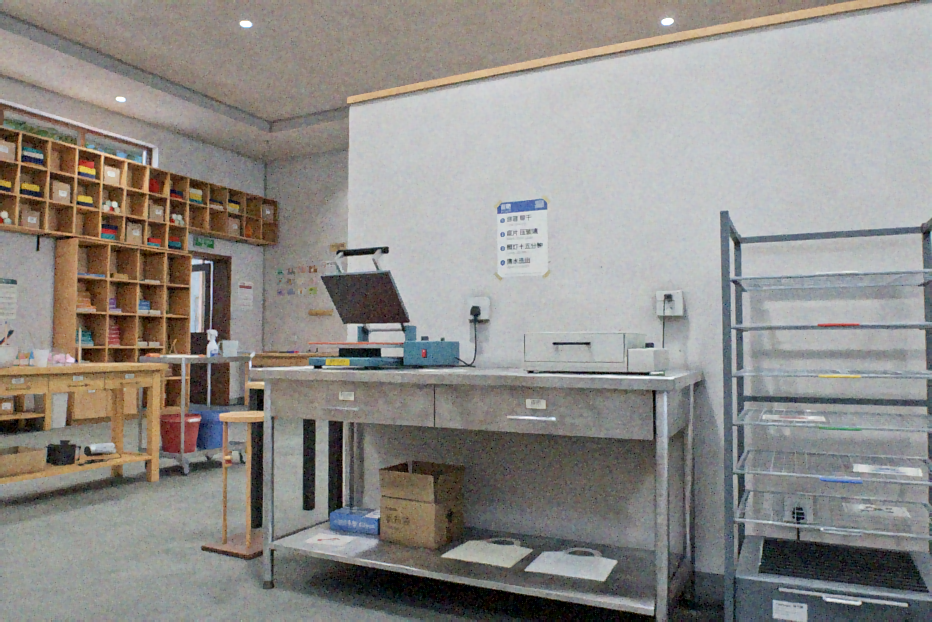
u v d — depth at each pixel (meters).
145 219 8.155
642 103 2.438
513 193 2.652
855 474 2.084
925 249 1.966
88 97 7.546
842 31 2.151
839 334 2.123
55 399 6.920
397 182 2.897
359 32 6.358
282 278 10.228
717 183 2.310
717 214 2.306
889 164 2.078
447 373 2.069
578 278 2.519
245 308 10.041
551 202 2.580
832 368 2.128
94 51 6.652
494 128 2.702
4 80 6.932
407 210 2.868
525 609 2.236
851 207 2.122
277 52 6.785
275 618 2.152
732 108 2.298
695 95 2.355
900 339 2.046
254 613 2.190
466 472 2.691
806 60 2.197
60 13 5.883
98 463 3.981
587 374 1.960
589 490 2.465
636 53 2.456
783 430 2.184
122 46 6.585
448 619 2.154
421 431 2.792
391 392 2.211
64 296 7.305
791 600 1.708
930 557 1.883
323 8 5.889
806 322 2.168
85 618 2.119
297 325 10.058
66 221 7.381
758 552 1.967
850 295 2.113
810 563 1.846
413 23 6.182
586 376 1.874
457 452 2.713
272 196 10.393
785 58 2.227
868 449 2.071
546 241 2.582
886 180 2.080
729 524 1.774
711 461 2.280
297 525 3.282
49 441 6.003
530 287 2.604
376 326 2.913
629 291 2.432
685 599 2.248
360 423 2.929
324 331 9.828
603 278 2.477
